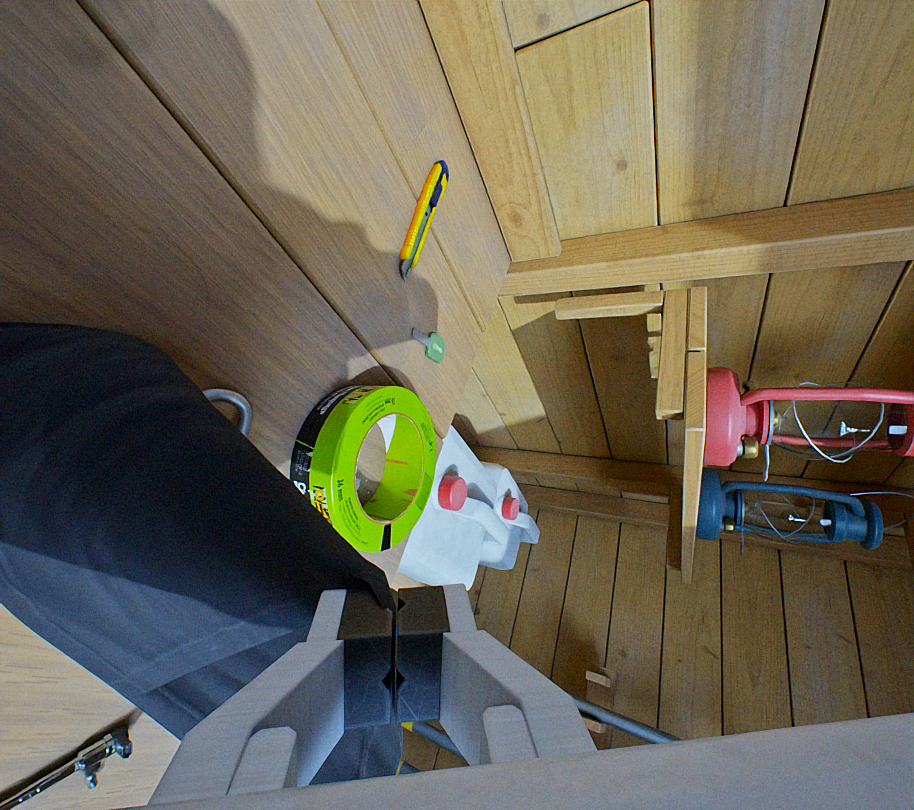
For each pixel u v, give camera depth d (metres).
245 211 0.232
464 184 0.451
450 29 0.373
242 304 0.232
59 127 0.164
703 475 0.771
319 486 0.250
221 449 0.106
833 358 0.661
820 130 0.432
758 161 0.470
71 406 0.117
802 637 1.033
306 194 0.268
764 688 1.007
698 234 0.525
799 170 0.466
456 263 0.441
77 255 0.170
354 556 0.092
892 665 0.949
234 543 0.093
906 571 1.031
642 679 1.104
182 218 0.204
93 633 0.114
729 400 0.514
